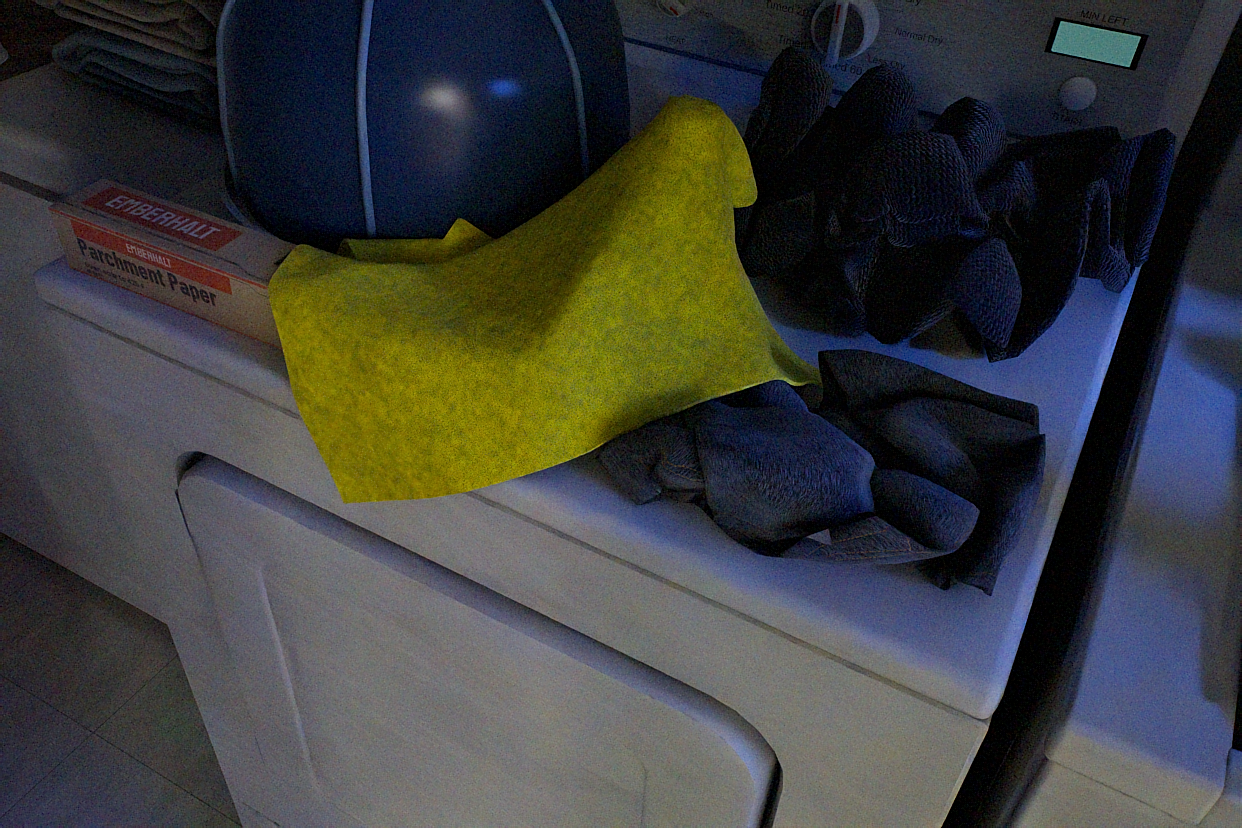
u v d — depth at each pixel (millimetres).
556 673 671
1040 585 916
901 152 683
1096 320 743
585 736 704
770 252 717
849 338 716
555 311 597
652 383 602
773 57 975
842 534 532
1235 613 546
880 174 676
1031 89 880
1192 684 511
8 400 1398
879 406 621
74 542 1573
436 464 618
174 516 855
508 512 622
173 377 727
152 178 975
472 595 687
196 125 1057
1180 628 537
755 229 714
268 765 1040
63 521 1547
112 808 1401
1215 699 505
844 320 692
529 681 693
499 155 697
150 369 737
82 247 719
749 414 584
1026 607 546
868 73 785
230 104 741
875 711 558
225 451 751
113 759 1454
